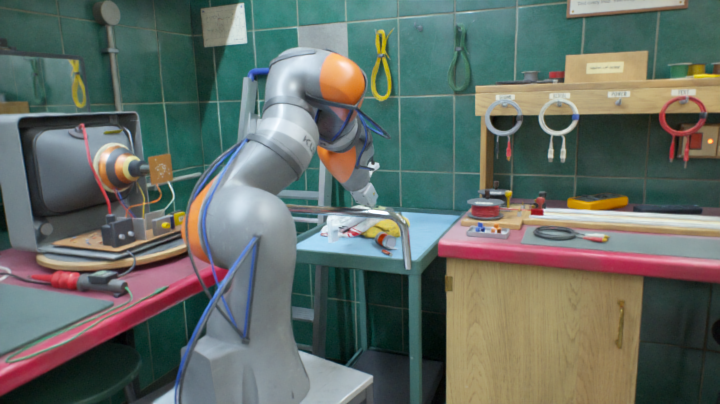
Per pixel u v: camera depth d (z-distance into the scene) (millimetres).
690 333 1638
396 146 1896
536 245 1211
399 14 1800
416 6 1772
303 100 1148
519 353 1274
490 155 1704
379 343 2080
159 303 1098
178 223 1453
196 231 994
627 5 1530
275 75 1183
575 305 1201
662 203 1599
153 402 1082
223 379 979
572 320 1210
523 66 1678
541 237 1255
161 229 1358
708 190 1546
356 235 1563
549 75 1590
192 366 992
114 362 1331
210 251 985
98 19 1714
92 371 1291
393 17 1811
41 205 1309
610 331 1182
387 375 1791
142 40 1905
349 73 1178
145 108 1933
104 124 1460
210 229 972
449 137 1814
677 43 1507
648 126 1575
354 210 1280
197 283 1205
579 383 1231
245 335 995
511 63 1690
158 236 1342
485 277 1270
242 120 2013
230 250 963
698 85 1297
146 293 1112
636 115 1581
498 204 1388
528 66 1672
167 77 2027
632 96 1356
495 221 1383
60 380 1254
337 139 1361
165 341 2086
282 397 1029
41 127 1315
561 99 1401
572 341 1219
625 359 1181
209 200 995
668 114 1549
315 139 1134
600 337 1193
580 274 1183
